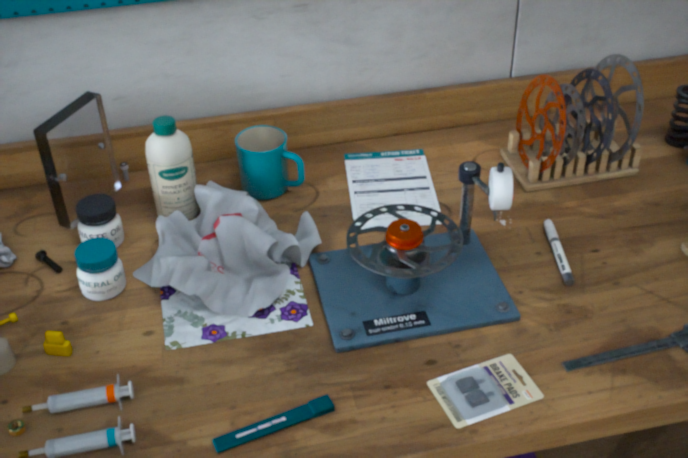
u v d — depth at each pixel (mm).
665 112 1629
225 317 1221
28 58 1369
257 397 1107
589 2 1529
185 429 1070
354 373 1135
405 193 1444
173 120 1315
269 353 1167
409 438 1052
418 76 1544
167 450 1045
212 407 1096
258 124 1508
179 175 1340
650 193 1430
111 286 1242
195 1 1373
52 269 1312
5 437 1066
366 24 1461
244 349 1173
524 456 1784
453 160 1518
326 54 1478
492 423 1067
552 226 1345
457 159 1520
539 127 1512
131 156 1492
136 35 1385
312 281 1278
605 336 1178
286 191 1457
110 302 1252
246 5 1395
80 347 1183
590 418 1070
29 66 1378
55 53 1374
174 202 1366
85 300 1256
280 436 1058
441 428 1062
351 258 1299
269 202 1433
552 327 1194
